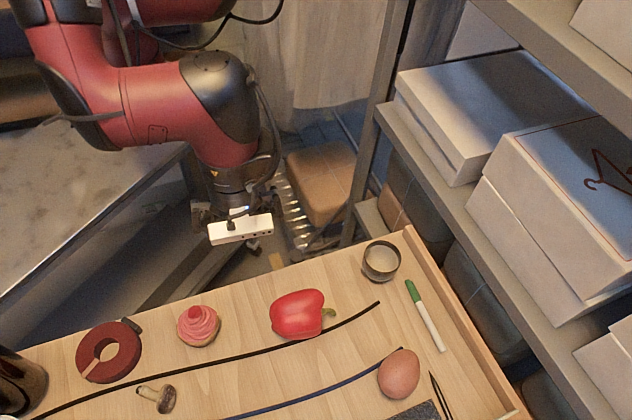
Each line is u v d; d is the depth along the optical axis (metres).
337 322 0.668
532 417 0.744
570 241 0.529
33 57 1.541
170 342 0.631
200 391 0.592
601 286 0.501
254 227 0.564
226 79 0.422
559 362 0.570
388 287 0.712
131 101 0.408
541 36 0.454
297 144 2.030
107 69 0.414
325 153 1.580
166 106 0.417
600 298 0.539
